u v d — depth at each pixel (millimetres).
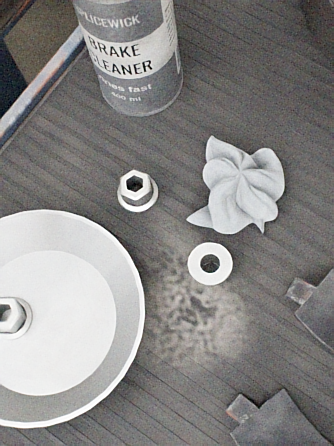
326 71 575
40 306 518
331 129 557
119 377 472
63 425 500
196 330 514
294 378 497
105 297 516
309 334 506
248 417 475
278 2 600
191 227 540
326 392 492
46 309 517
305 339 505
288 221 536
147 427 495
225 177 526
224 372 503
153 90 543
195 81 582
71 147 572
